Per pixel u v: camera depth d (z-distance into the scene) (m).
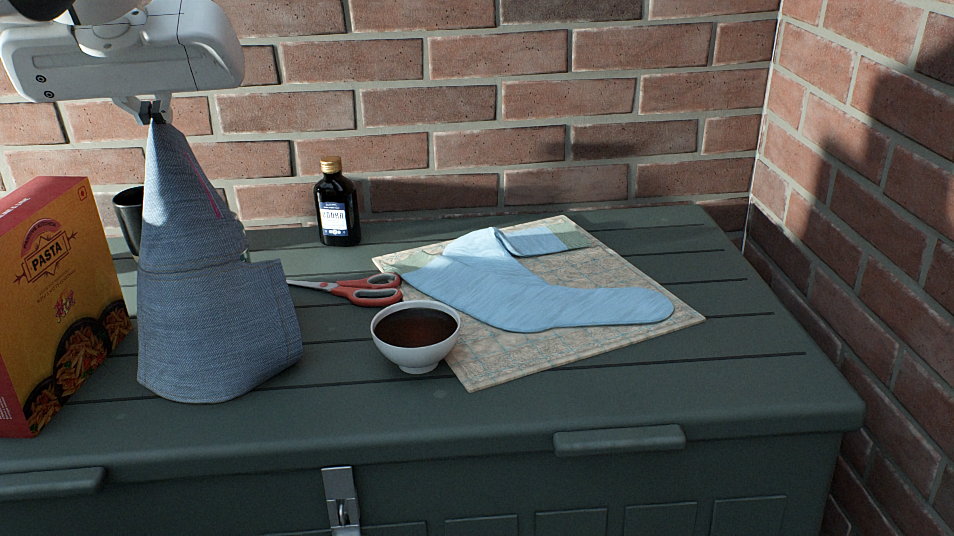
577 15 1.174
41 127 1.197
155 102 0.763
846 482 1.081
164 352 0.856
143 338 0.887
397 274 1.083
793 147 1.177
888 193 0.938
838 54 1.033
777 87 1.218
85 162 1.230
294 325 0.893
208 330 0.834
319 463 0.814
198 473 0.809
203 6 0.687
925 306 0.883
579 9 1.170
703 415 0.826
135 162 1.235
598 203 1.329
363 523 0.876
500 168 1.285
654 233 1.209
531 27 1.180
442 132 1.247
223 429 0.825
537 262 1.126
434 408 0.845
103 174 1.241
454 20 1.164
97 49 0.665
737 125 1.278
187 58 0.698
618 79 1.227
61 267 0.862
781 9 1.191
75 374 0.891
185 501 0.841
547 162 1.286
